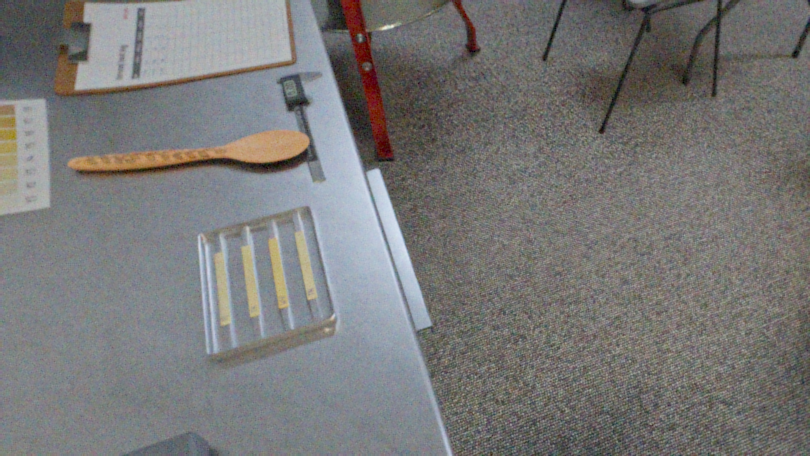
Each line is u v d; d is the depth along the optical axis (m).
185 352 0.579
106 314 0.601
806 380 1.453
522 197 1.784
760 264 1.663
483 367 1.438
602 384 1.424
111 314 0.602
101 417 0.538
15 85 0.800
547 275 1.611
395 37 2.251
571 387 1.416
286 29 0.905
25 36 0.860
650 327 1.525
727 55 2.265
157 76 0.826
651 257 1.663
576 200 1.785
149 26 0.895
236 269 0.638
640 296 1.582
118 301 0.611
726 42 2.318
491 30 2.304
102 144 0.747
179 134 0.764
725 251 1.687
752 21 2.418
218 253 0.641
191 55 0.858
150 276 0.631
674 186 1.835
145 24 0.898
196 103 0.801
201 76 0.831
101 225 0.670
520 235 1.693
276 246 0.649
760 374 1.458
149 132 0.764
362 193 0.714
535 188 1.808
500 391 1.403
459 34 2.279
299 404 0.552
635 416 1.380
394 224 0.809
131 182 0.711
